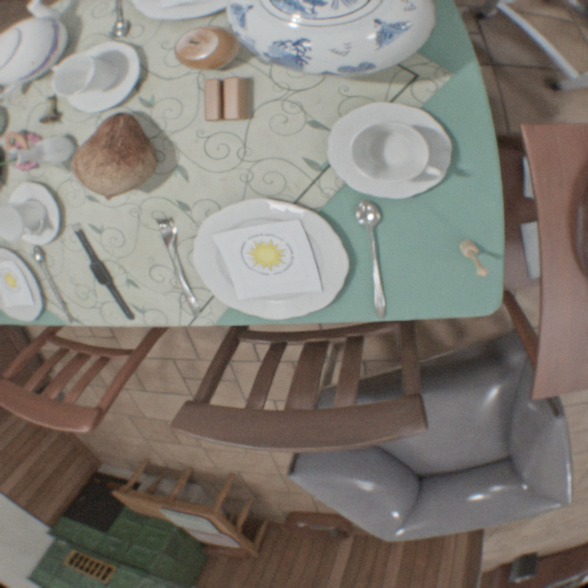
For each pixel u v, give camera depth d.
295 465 0.936
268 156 0.483
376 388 1.109
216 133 0.479
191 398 1.905
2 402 0.769
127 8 0.382
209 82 0.415
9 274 0.701
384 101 0.414
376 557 2.116
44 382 2.009
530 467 0.807
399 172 0.418
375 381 1.143
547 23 0.704
